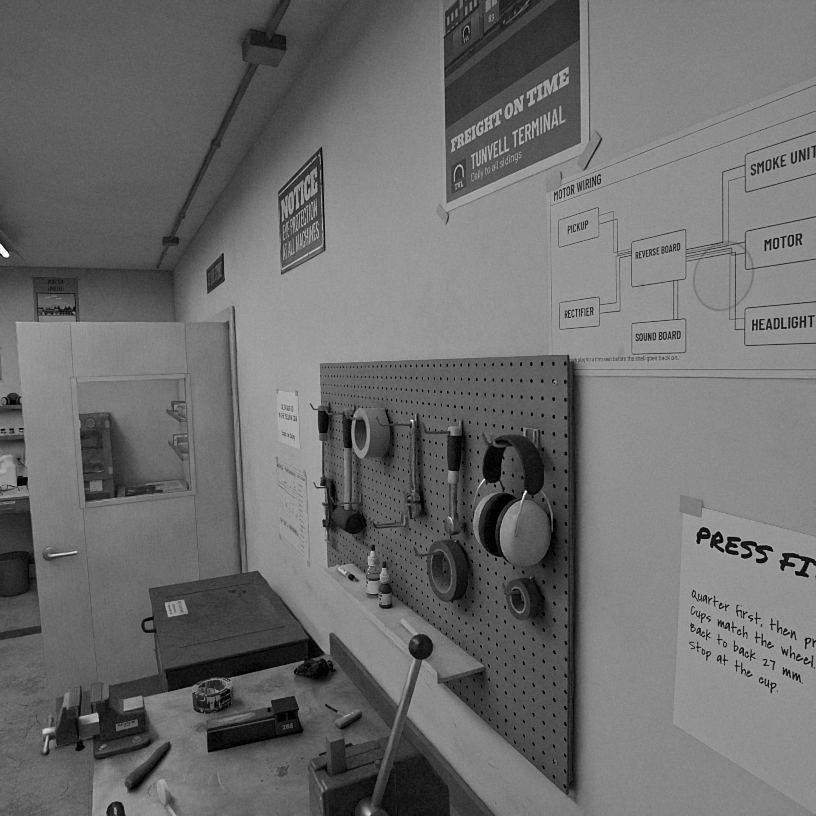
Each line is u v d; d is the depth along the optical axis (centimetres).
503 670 103.7
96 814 122.9
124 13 155.1
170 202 338.9
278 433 241.9
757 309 61.3
